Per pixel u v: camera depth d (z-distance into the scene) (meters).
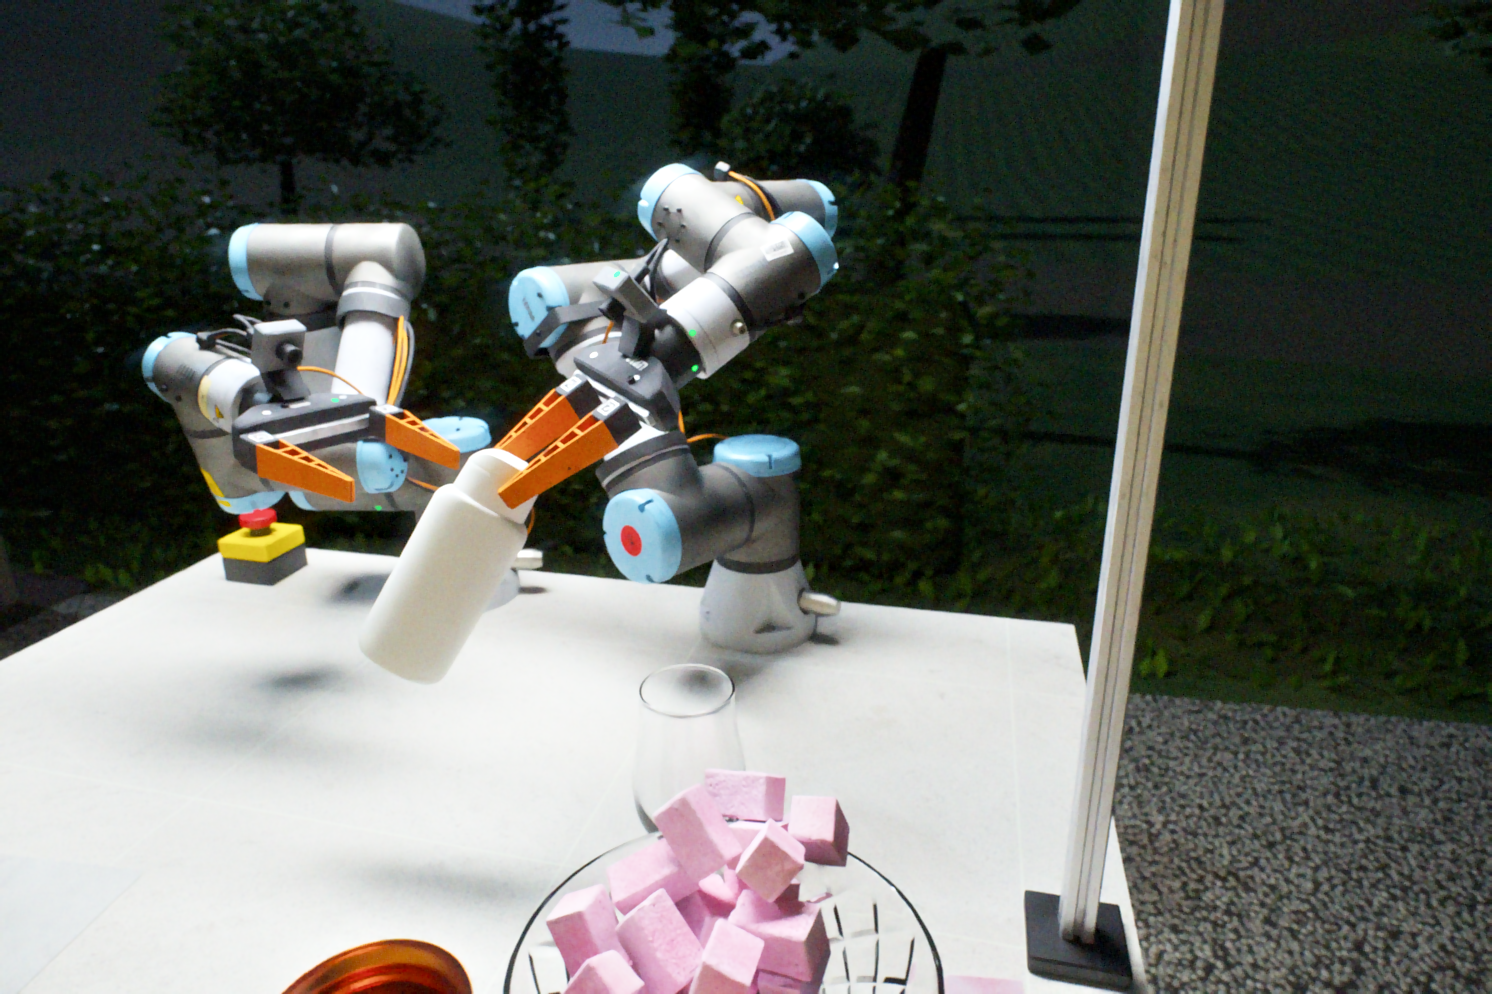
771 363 3.044
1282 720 2.359
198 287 3.454
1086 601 3.056
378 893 0.637
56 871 0.659
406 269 0.907
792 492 0.937
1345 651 2.608
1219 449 4.910
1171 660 2.680
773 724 0.828
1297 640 2.674
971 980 0.524
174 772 0.770
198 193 3.488
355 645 0.978
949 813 0.710
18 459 3.645
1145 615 2.954
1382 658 2.675
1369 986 1.587
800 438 3.102
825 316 2.968
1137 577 0.497
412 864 0.664
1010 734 0.809
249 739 0.815
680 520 0.832
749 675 0.910
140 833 0.698
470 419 1.063
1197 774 2.153
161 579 3.267
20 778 0.764
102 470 3.751
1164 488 4.223
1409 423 5.538
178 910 0.624
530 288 0.872
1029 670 0.913
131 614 1.053
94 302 3.412
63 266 3.502
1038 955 0.565
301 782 0.756
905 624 1.010
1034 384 6.759
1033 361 8.010
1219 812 2.024
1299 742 2.268
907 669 0.918
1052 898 0.609
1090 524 3.739
